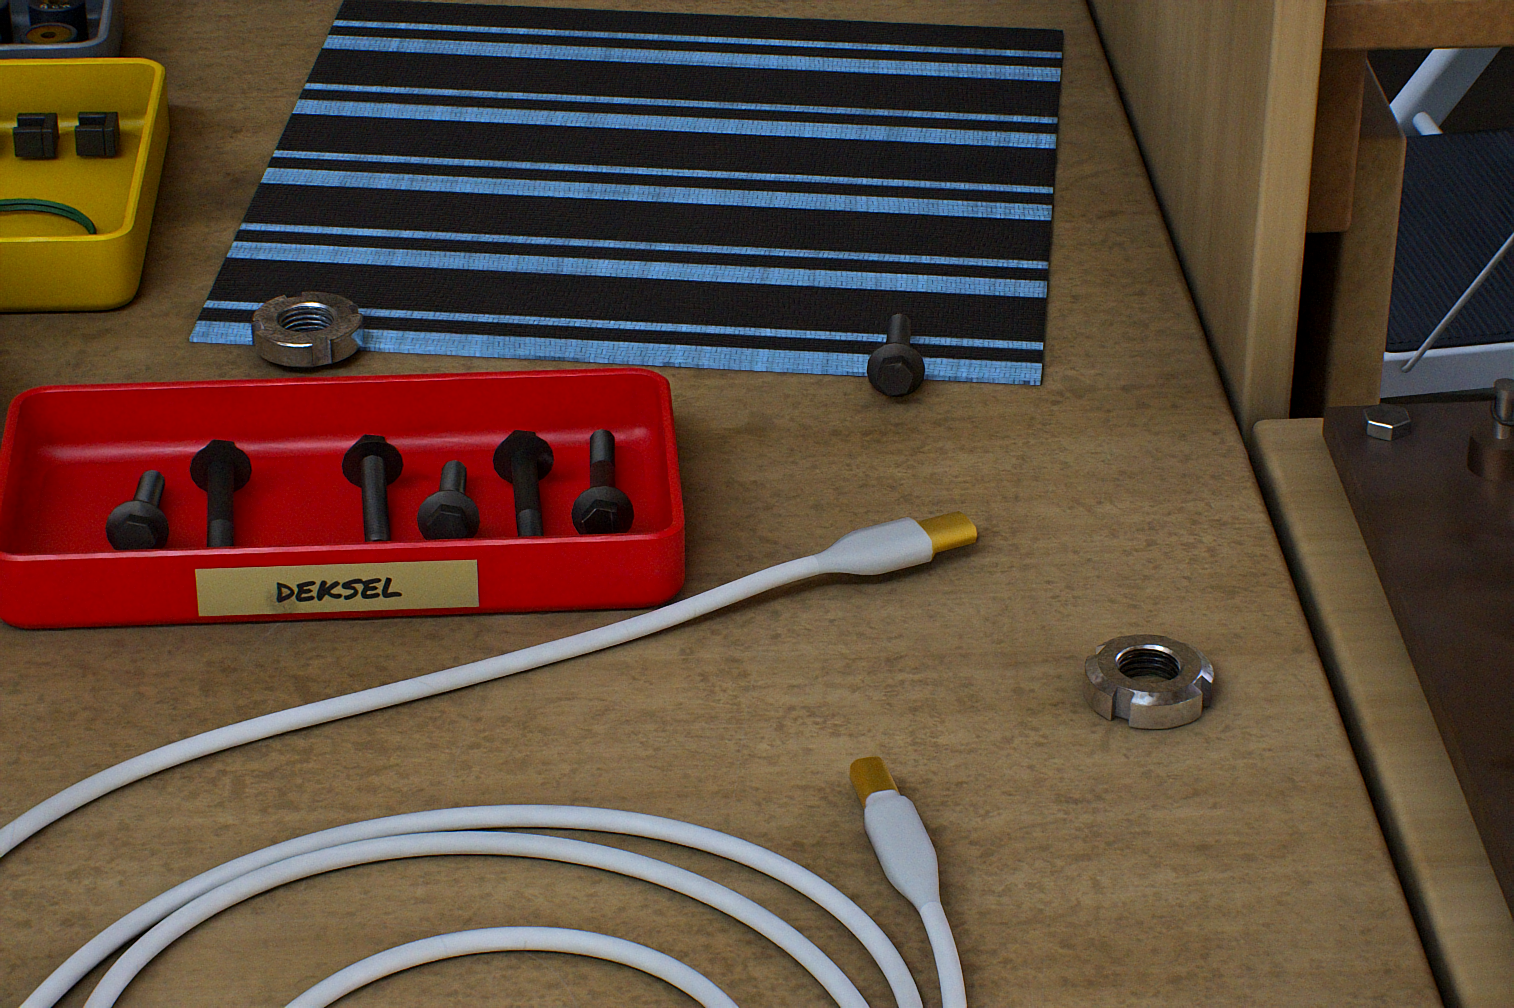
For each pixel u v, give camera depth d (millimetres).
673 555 827
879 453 892
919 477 883
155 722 796
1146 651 809
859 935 732
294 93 1056
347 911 742
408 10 1101
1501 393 860
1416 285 2365
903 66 1071
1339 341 963
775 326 941
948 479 882
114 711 800
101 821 766
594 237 981
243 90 1058
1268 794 777
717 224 988
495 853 756
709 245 978
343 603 824
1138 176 1016
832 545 841
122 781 774
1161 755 788
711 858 757
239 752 787
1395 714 802
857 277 963
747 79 1063
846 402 912
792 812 771
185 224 989
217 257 973
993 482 881
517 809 763
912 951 732
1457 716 787
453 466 867
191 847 759
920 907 734
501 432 889
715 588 830
